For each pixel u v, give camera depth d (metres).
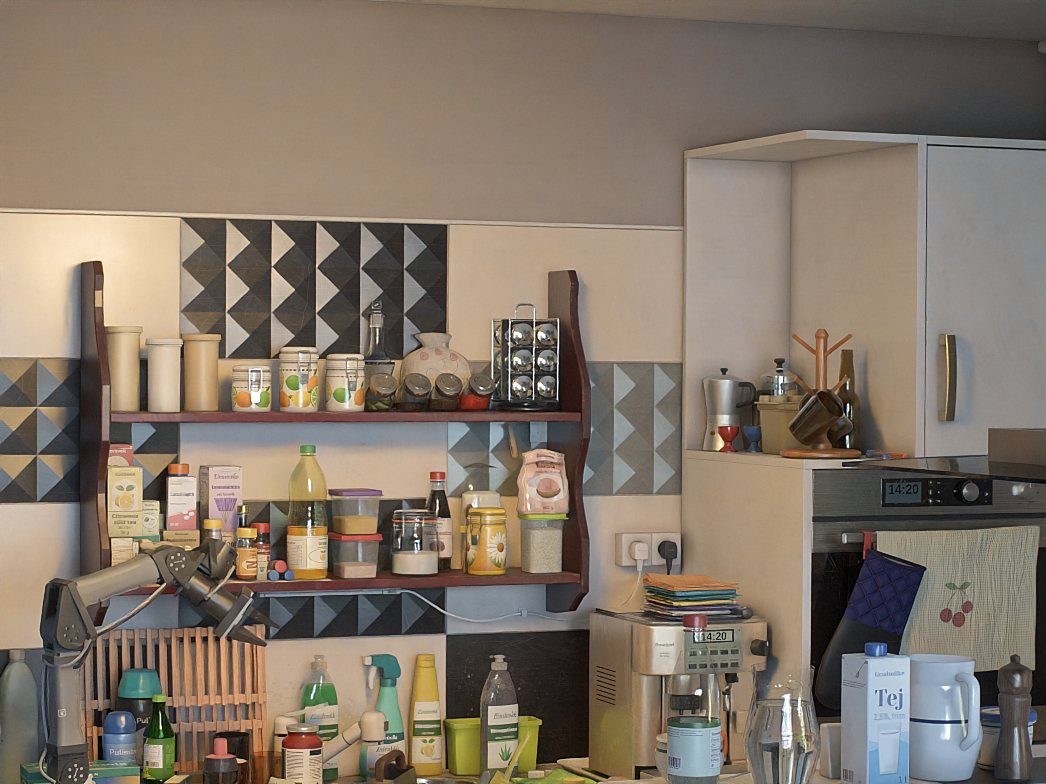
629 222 5.738
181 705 5.369
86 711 5.250
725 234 5.791
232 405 5.249
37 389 5.256
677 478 5.783
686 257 5.757
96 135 5.295
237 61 5.402
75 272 5.274
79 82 5.280
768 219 5.830
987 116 6.074
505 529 5.441
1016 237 5.410
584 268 5.690
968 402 5.373
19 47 5.233
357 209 5.504
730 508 5.546
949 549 5.283
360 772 5.481
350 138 5.496
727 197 5.791
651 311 5.751
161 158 5.345
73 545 5.281
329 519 5.484
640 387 5.745
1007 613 5.345
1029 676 3.620
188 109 5.365
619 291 5.722
